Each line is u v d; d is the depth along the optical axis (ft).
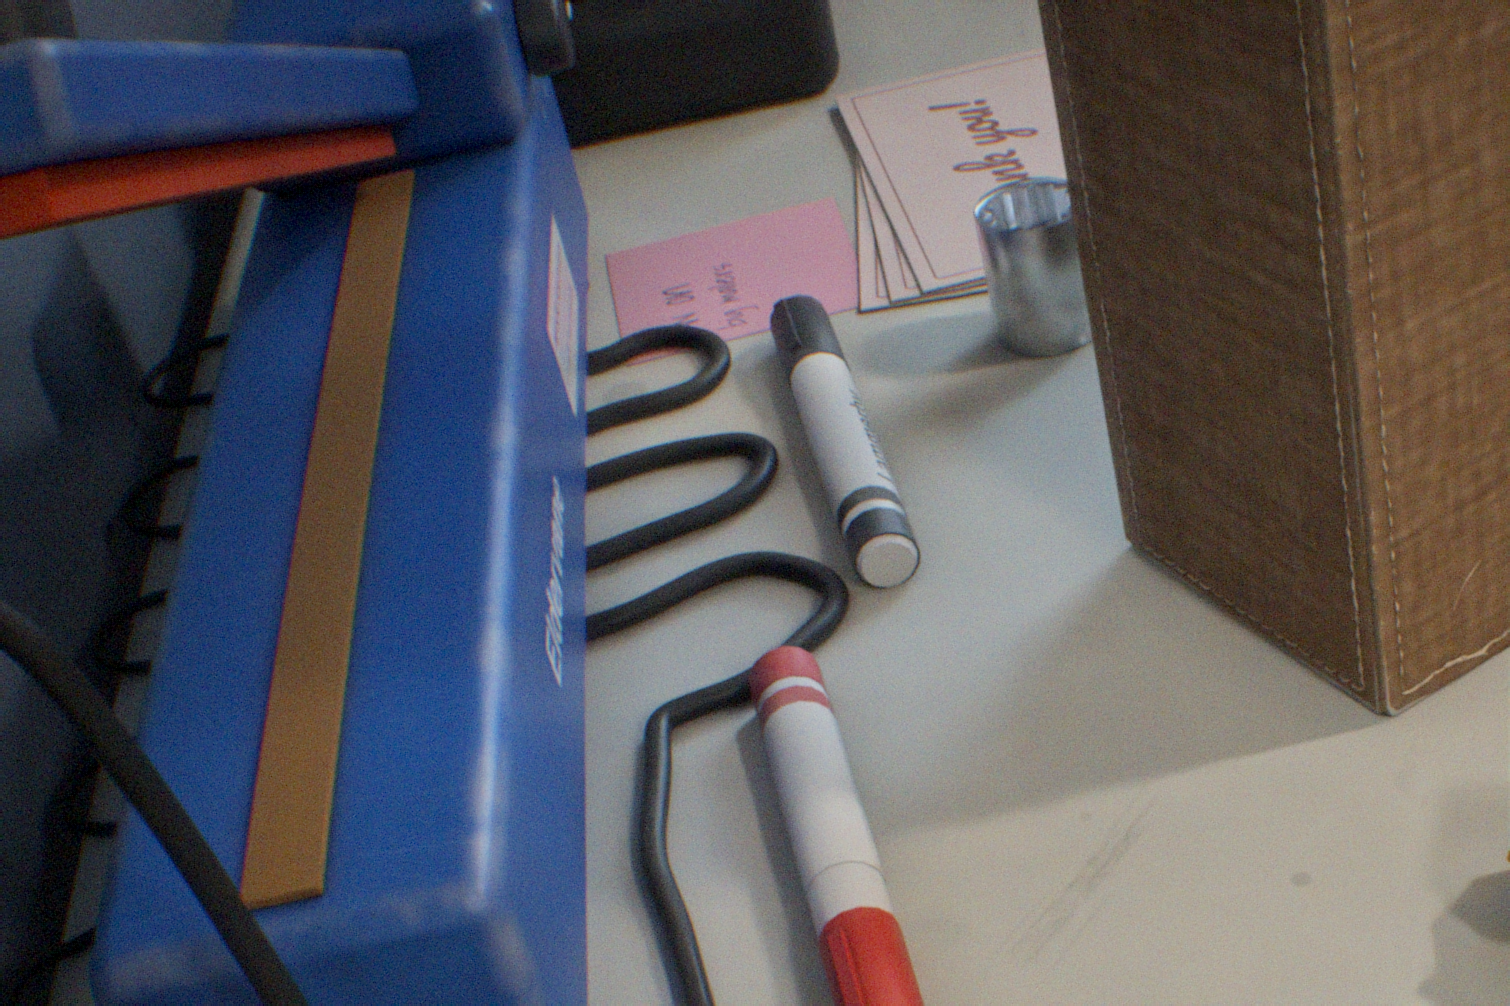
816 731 1.834
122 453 2.521
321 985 1.471
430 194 2.166
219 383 1.969
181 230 2.880
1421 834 1.750
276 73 1.622
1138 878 1.752
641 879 1.814
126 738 1.225
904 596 2.034
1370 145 1.531
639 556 2.127
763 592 2.063
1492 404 1.731
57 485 2.308
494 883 1.473
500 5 2.167
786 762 1.815
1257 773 1.819
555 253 2.217
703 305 2.441
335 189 2.205
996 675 1.941
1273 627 1.910
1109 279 1.836
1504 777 1.784
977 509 2.114
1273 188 1.597
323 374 1.945
